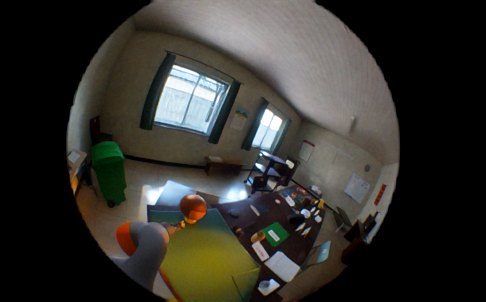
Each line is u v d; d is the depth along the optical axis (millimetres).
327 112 2381
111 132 1316
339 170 3043
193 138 2561
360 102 862
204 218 805
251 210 1121
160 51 1259
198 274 295
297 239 761
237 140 3285
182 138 2412
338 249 794
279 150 4785
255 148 3846
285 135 4576
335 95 1406
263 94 3067
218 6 473
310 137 4429
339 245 921
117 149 864
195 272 304
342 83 939
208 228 718
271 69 1995
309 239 746
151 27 663
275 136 4387
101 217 352
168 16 515
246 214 1035
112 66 649
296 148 4968
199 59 1800
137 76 1259
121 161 827
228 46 1594
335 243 1064
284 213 1210
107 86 838
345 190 2568
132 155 1828
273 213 1164
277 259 505
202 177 2664
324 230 1688
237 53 1803
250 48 1474
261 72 2356
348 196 2361
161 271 197
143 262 66
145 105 1583
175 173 2318
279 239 758
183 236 551
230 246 607
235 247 608
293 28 581
